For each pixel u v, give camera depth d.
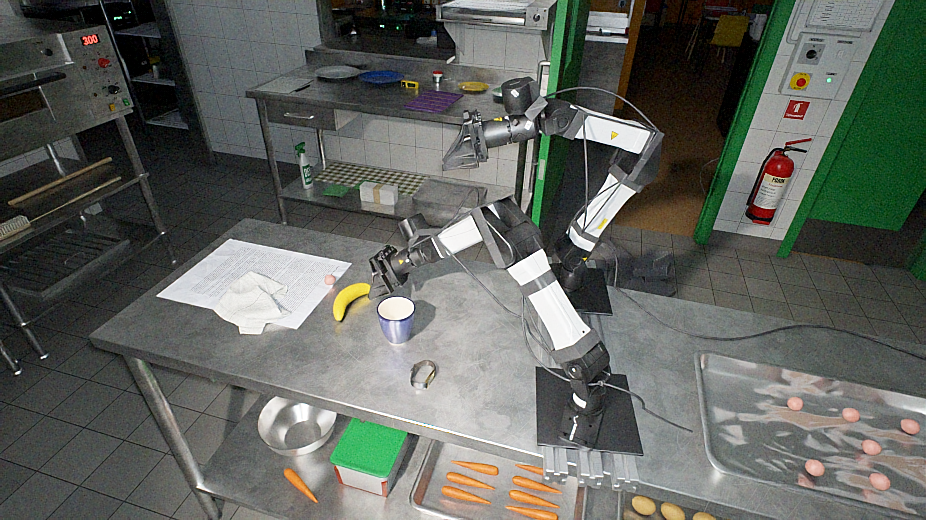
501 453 0.986
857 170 2.884
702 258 3.160
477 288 1.381
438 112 2.601
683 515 1.512
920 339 2.593
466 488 1.606
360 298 1.330
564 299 0.935
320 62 3.308
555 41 1.975
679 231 3.428
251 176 3.933
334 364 1.134
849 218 3.040
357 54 3.078
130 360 1.254
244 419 1.799
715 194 3.090
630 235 3.365
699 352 1.145
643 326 1.272
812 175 2.887
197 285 1.355
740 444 0.990
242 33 3.393
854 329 2.642
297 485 1.576
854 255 3.152
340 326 1.238
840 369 1.168
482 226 0.937
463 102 2.753
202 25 3.444
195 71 3.664
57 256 2.552
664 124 5.240
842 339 1.254
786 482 0.883
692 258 3.156
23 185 2.474
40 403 2.099
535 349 1.193
